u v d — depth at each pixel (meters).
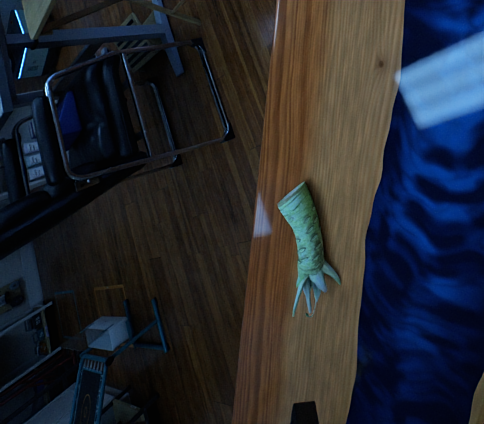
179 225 1.950
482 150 0.234
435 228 0.257
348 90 0.297
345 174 0.303
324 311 0.325
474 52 0.234
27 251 3.720
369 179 0.289
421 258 0.265
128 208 2.328
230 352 1.725
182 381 2.020
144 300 2.257
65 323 3.256
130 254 2.346
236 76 1.587
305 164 0.330
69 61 2.842
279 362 0.366
